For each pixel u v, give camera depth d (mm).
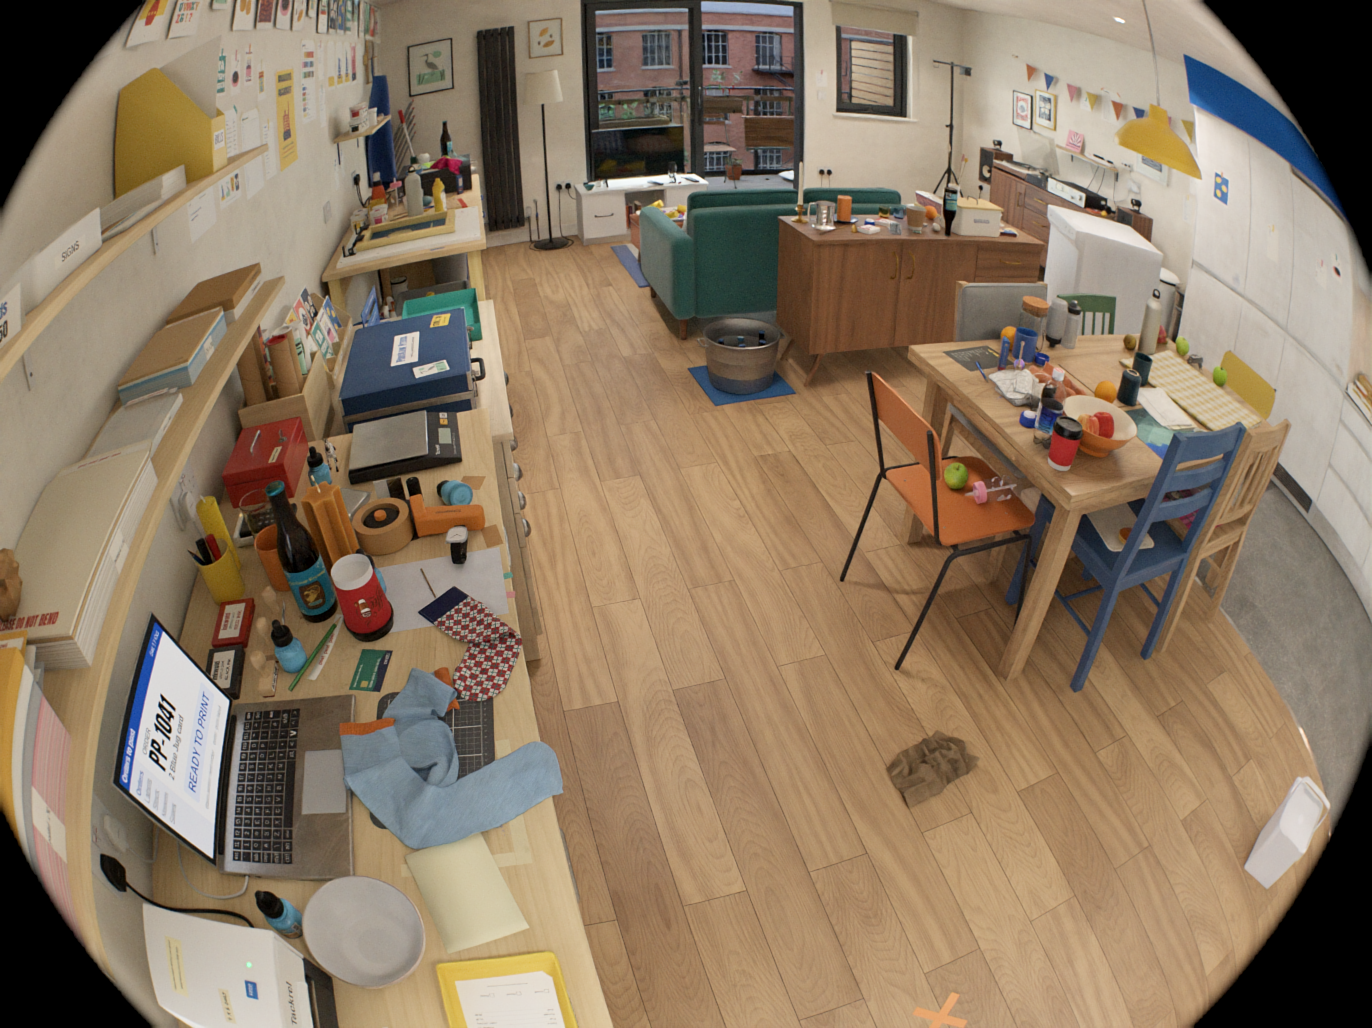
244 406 1601
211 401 926
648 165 5506
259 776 872
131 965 466
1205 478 1638
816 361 3595
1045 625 2317
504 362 3955
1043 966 1328
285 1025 454
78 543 573
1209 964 1056
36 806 293
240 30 1334
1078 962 1304
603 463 3144
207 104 872
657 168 5539
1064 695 2064
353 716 982
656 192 5765
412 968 629
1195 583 2412
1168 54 2770
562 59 4968
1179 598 2031
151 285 1099
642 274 4986
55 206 600
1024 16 4267
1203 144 2705
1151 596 2098
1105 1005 1142
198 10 918
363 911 725
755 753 1993
